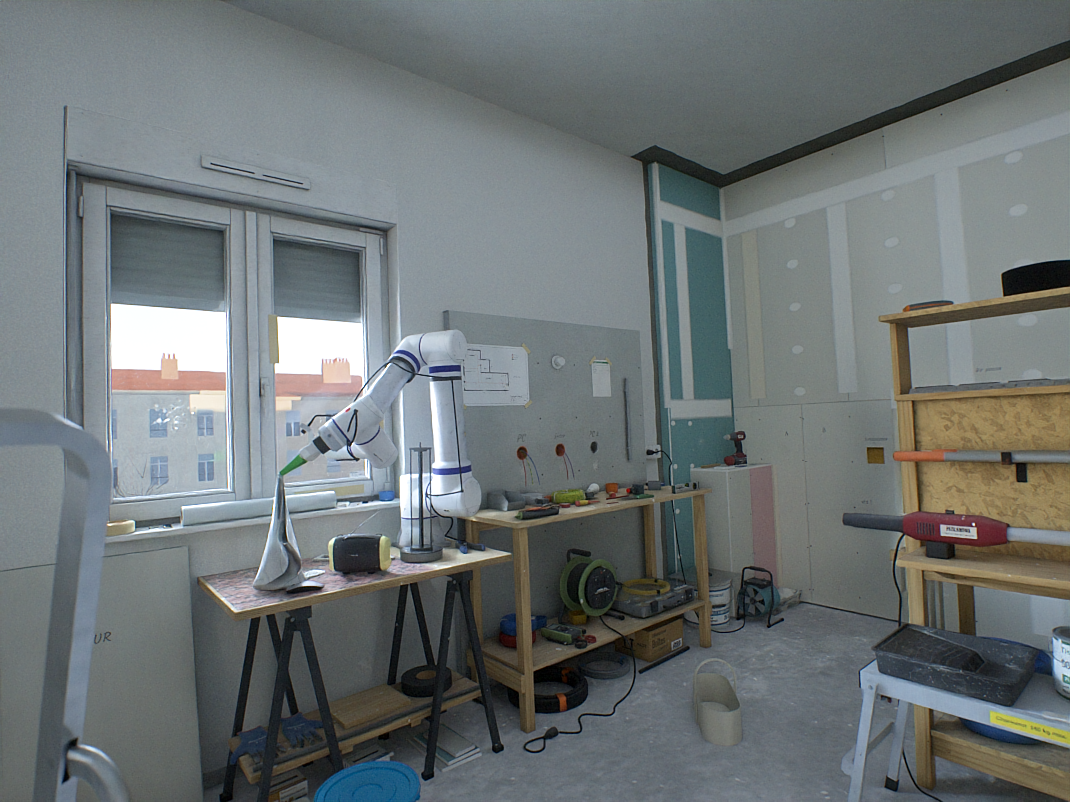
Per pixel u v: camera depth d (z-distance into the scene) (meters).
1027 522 1.688
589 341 3.300
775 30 2.526
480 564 2.146
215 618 2.092
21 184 1.809
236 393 2.256
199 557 2.071
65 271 1.872
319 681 1.809
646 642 3.002
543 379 3.066
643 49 2.631
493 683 2.759
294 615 1.754
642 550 3.487
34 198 1.829
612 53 2.652
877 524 1.860
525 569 2.384
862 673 1.660
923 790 1.867
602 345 3.366
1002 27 2.535
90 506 0.597
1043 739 1.344
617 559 3.346
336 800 1.509
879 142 3.438
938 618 3.220
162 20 2.085
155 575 1.940
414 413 2.650
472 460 2.756
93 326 1.977
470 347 2.783
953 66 2.827
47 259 1.843
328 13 2.314
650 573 3.435
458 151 2.883
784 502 3.914
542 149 3.244
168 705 1.882
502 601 2.819
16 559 1.754
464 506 2.299
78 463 0.592
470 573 2.128
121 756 1.779
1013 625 2.958
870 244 3.484
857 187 3.536
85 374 1.956
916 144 3.286
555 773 2.068
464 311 2.853
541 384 3.055
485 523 2.723
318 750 1.873
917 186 3.286
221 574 2.065
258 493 2.272
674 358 3.797
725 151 3.687
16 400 1.776
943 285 3.194
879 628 3.305
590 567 2.814
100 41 1.961
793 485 3.865
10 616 1.693
